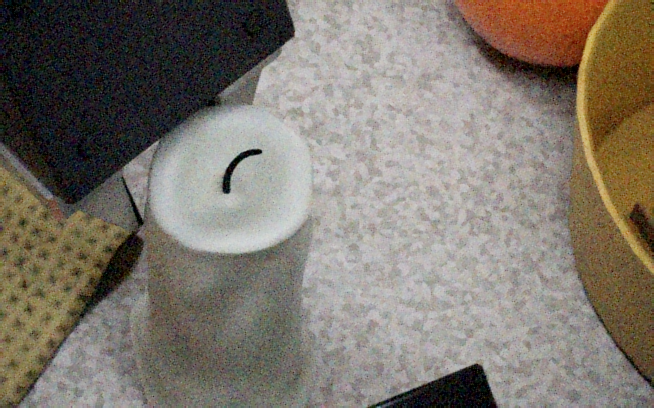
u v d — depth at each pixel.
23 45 0.412
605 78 0.589
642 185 0.615
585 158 0.541
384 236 0.602
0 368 0.566
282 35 0.468
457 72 0.635
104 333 0.577
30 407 0.563
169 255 0.482
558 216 0.611
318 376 0.576
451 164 0.617
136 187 0.603
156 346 0.532
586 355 0.587
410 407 0.527
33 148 0.441
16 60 0.413
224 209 0.482
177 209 0.476
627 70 0.602
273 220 0.471
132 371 0.572
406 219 0.606
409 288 0.593
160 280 0.500
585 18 0.591
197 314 0.504
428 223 0.606
